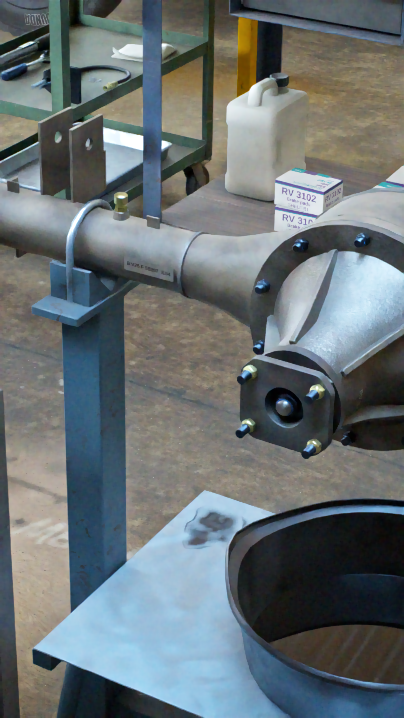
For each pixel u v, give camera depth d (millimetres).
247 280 1863
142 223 1957
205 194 4104
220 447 3325
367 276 1713
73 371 2081
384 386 1705
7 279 4015
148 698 2331
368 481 3218
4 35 5799
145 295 3946
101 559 2200
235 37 5817
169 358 3662
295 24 3592
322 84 5369
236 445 3333
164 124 5010
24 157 4288
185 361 3651
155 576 2224
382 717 1896
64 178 2064
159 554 2270
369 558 2217
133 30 4367
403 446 1804
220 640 2102
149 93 3792
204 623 2133
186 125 5005
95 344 2042
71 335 2057
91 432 2110
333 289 1717
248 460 3282
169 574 2228
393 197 1793
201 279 1898
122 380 2114
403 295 1705
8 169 4234
